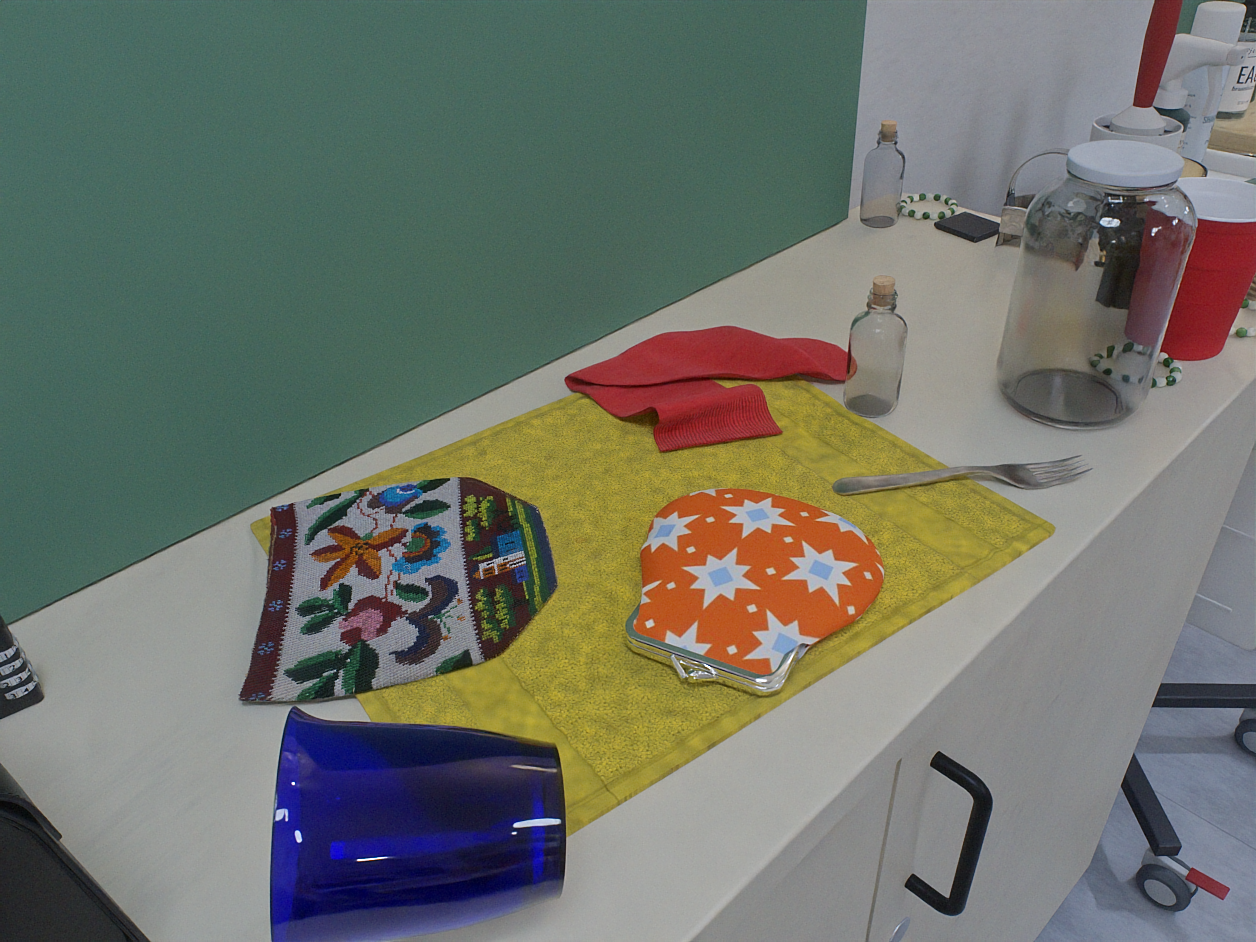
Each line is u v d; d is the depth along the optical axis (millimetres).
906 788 578
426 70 623
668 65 763
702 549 562
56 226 513
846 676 518
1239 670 1671
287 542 612
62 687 539
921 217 1020
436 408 739
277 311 618
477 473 677
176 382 591
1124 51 1367
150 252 551
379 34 592
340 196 617
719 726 490
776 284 907
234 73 544
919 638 538
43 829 348
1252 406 838
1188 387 731
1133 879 1375
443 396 739
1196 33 1101
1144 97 994
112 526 599
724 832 447
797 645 512
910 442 690
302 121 581
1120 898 1353
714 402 696
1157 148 628
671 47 758
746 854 437
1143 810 1331
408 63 613
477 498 644
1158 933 1311
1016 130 1241
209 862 447
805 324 841
